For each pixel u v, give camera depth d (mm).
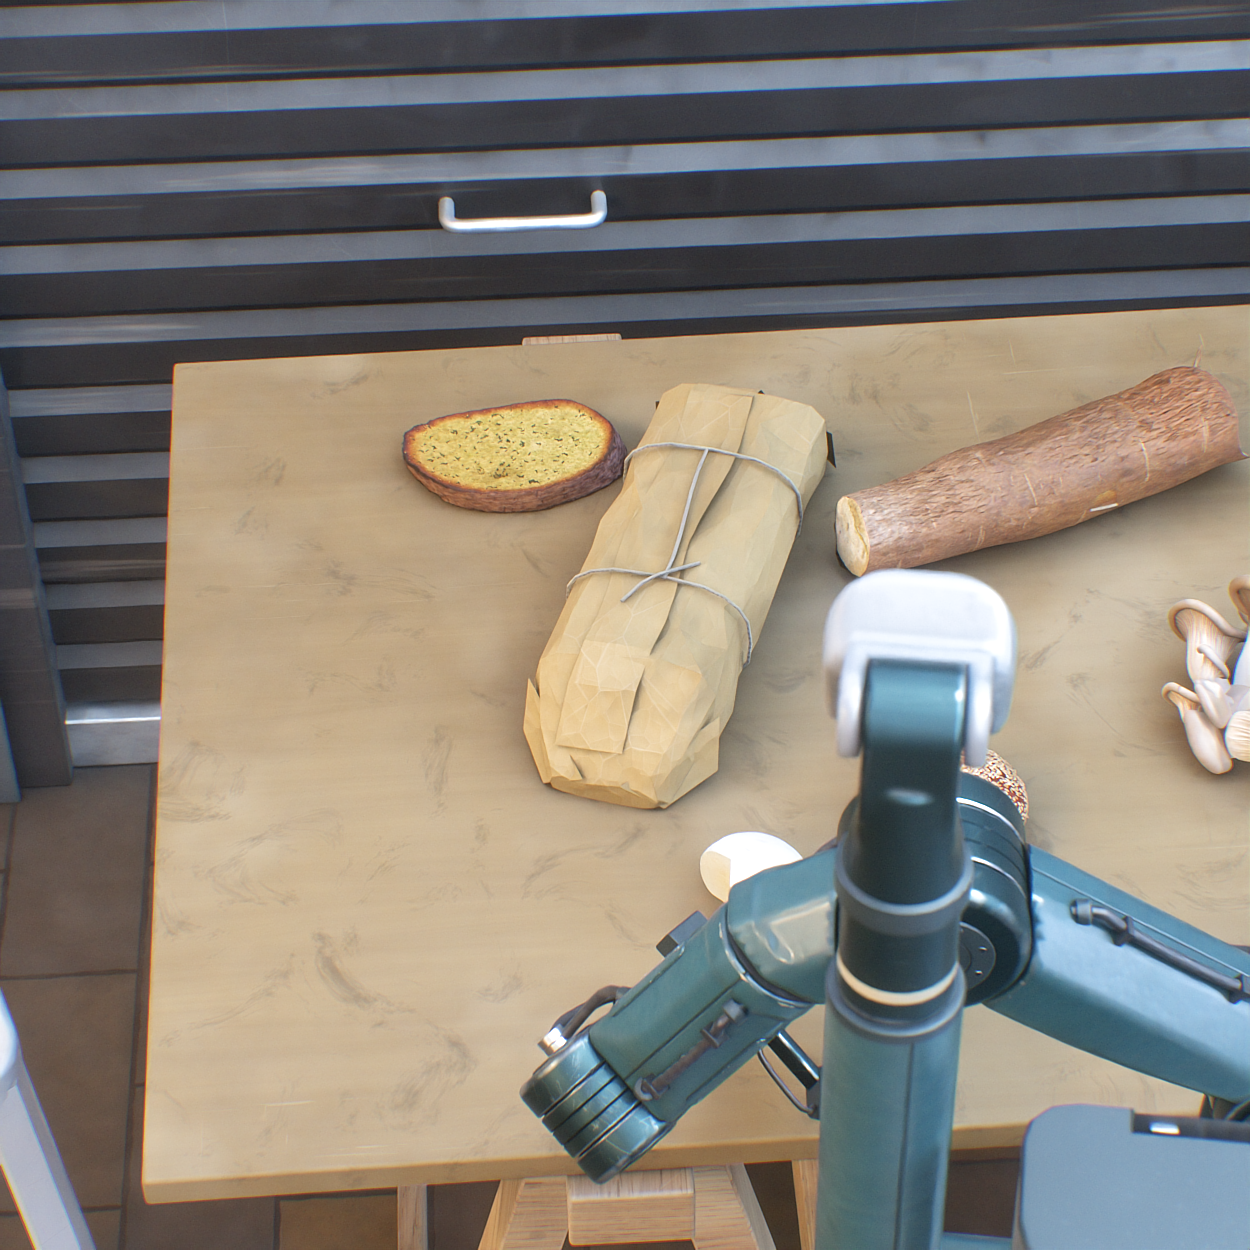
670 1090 1629
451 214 2606
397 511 2183
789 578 2134
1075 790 1998
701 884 1946
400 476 2208
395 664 2080
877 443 2228
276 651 2090
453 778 2009
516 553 2153
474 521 2175
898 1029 1233
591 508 2184
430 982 1895
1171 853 1961
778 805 1991
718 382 2275
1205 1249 1248
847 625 1178
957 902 1193
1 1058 1975
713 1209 1959
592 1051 1659
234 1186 1806
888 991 1221
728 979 1577
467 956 1908
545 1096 1662
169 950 1914
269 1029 1871
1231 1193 1267
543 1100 1664
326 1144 1814
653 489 2086
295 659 2084
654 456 2114
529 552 2153
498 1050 1859
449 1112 1828
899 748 1133
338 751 2026
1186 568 2137
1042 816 1983
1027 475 2112
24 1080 2006
